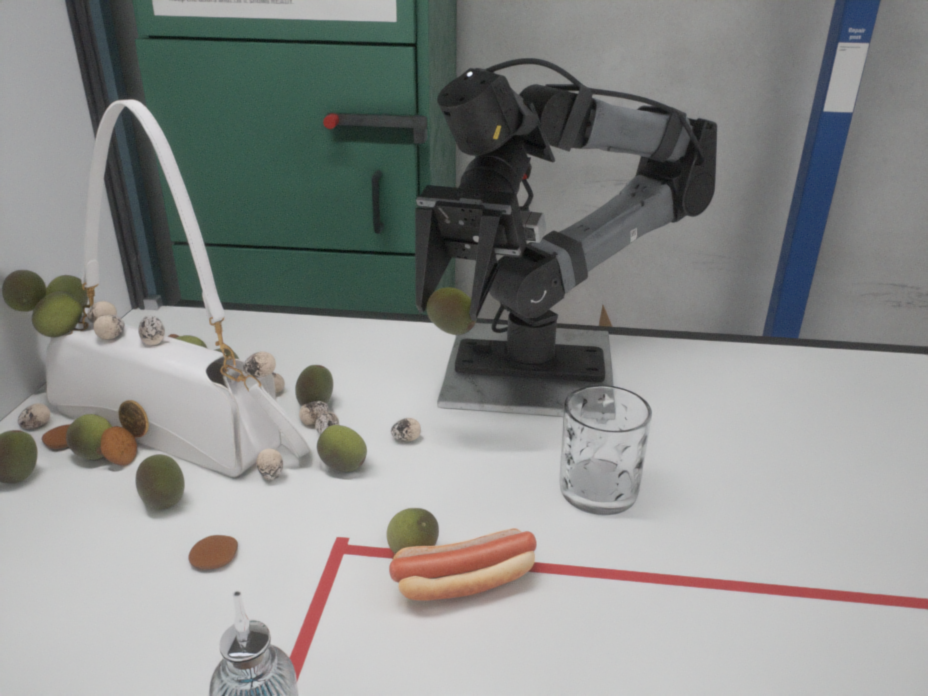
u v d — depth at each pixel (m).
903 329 2.314
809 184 1.969
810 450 0.835
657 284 2.317
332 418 0.832
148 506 0.720
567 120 0.821
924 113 2.024
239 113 1.631
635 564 0.678
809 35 1.961
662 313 2.360
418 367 0.981
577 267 0.910
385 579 0.657
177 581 0.651
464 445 0.832
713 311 2.342
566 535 0.709
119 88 1.926
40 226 0.905
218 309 0.754
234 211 1.737
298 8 1.522
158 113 1.647
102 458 0.800
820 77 1.902
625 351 1.028
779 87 2.025
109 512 0.726
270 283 1.815
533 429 0.861
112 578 0.653
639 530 0.717
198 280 1.829
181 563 0.669
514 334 0.933
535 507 0.743
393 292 1.797
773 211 2.181
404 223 1.715
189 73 1.601
